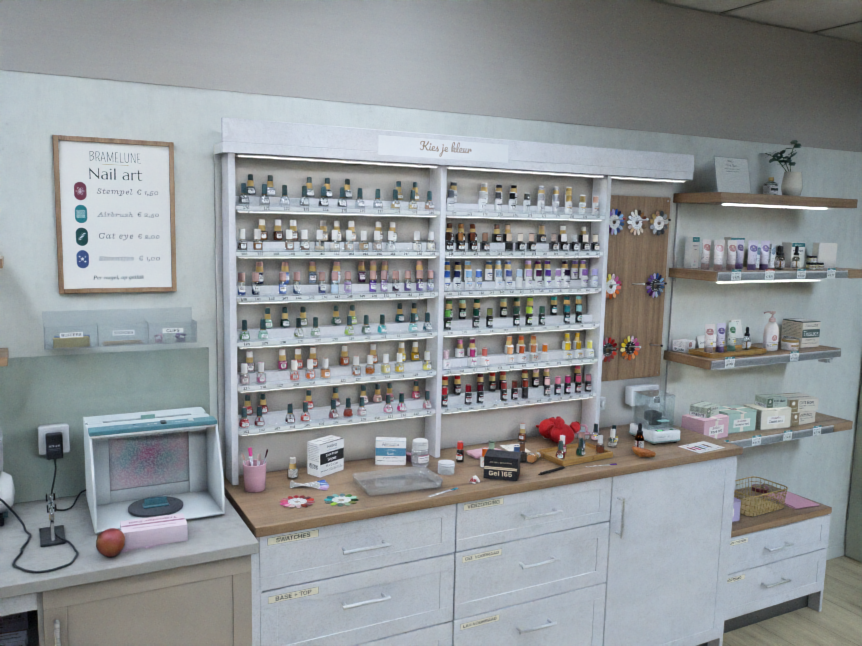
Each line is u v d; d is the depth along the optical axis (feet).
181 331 7.672
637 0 10.086
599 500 8.927
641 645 9.566
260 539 7.069
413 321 8.841
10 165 7.059
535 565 8.459
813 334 11.703
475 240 9.221
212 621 6.624
